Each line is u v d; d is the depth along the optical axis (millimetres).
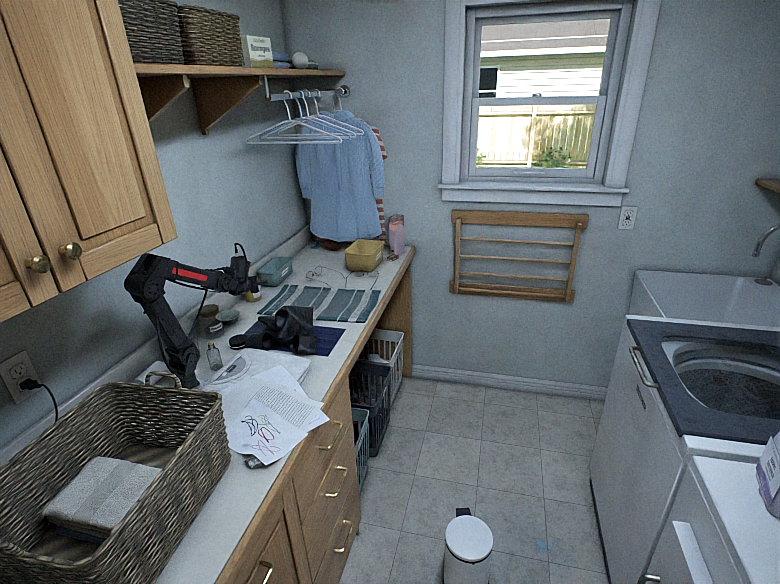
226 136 1745
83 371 1208
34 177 726
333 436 1381
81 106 798
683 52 1775
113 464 954
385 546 1807
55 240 770
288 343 1536
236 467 1063
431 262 2467
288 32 2119
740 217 1985
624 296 2278
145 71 968
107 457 980
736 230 2012
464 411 2530
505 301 2459
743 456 1030
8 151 684
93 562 663
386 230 2449
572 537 1814
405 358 2781
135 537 753
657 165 1977
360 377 2513
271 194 2125
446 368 2756
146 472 932
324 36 2087
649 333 1507
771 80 1743
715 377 1578
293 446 1118
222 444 1026
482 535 1545
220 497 986
